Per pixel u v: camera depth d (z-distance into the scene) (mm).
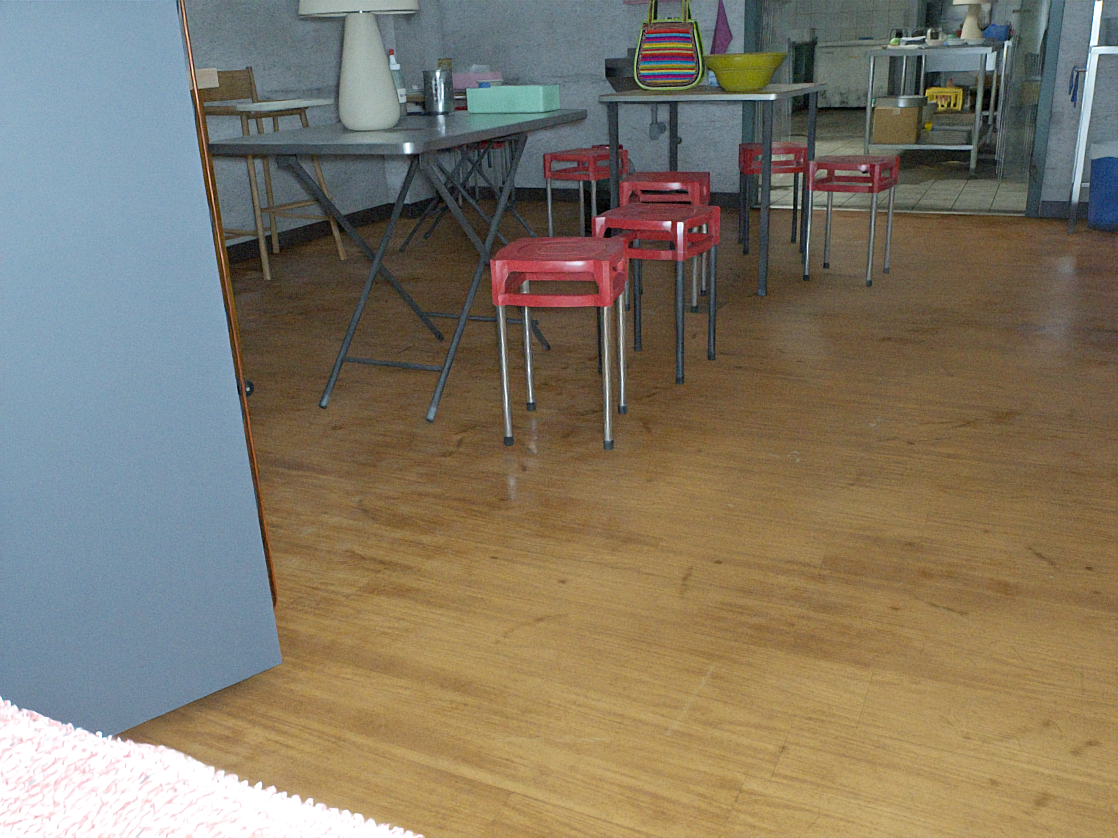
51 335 1236
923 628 1656
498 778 1358
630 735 1431
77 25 1169
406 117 3038
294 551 2004
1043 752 1360
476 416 2696
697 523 2050
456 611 1766
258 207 4318
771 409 2657
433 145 2274
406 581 1873
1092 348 3045
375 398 2870
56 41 1159
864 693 1500
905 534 1968
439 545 2004
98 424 1300
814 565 1868
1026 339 3159
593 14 5821
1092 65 4452
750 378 2904
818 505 2105
